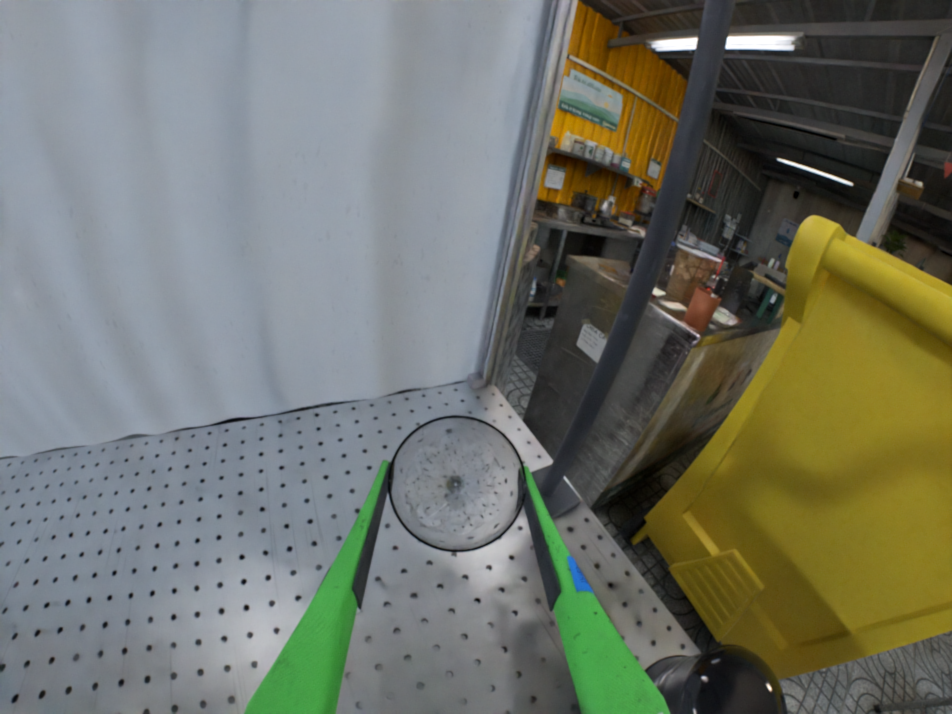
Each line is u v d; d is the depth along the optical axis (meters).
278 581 0.215
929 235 1.852
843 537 0.417
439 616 0.226
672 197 0.162
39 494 0.160
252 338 0.305
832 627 0.384
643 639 0.217
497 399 0.475
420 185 0.303
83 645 0.098
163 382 0.269
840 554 0.415
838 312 0.448
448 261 0.367
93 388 0.217
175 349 0.260
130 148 0.140
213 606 0.175
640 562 1.090
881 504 0.349
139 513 0.207
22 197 0.100
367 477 0.330
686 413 1.032
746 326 0.875
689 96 0.127
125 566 0.162
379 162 0.266
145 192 0.169
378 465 0.346
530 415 1.426
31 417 0.174
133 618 0.134
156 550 0.188
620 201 3.127
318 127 0.221
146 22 0.094
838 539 0.427
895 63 0.670
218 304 0.265
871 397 0.388
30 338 0.147
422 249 0.348
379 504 0.126
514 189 0.346
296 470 0.315
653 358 0.828
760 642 0.542
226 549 0.220
